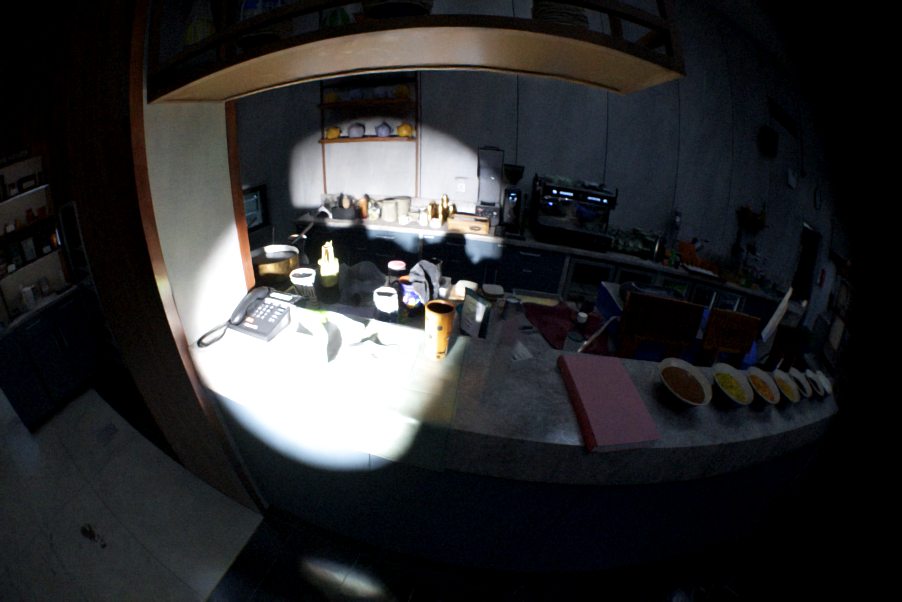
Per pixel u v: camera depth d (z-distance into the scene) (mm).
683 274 1762
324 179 3339
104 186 689
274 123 3280
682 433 436
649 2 1155
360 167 3171
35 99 1182
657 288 985
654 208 2148
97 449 1462
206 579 912
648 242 1990
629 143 2031
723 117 1279
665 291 974
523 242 2300
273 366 803
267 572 1019
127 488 1273
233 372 814
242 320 965
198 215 849
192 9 484
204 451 1167
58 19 950
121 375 2226
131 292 833
